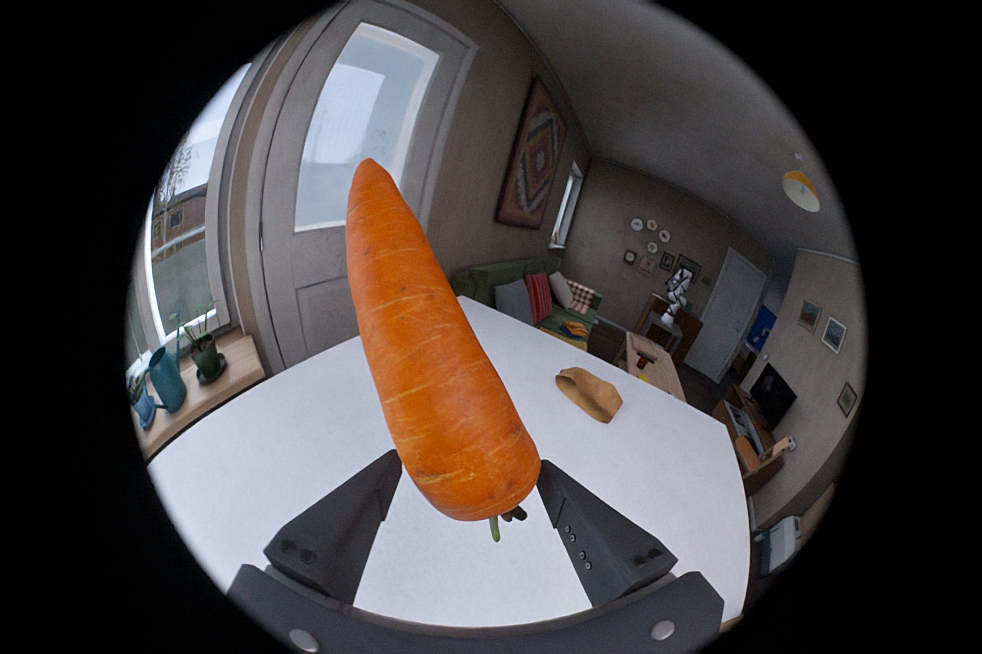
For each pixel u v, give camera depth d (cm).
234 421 22.6
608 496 34.1
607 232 304.7
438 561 20.7
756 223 136.0
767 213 96.6
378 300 8.4
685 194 216.9
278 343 56.9
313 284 63.5
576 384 56.0
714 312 253.8
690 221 229.9
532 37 51.2
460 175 96.6
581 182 283.3
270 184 32.0
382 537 21.4
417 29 22.5
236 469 16.4
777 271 187.2
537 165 147.4
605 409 55.6
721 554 16.0
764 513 50.1
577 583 19.4
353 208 9.8
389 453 9.1
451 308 9.6
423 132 66.3
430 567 19.6
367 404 40.7
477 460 7.5
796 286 91.8
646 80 58.1
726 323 245.6
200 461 10.7
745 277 203.7
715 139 72.2
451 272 131.6
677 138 109.7
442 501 7.3
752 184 82.3
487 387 8.7
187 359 22.2
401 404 7.7
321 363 45.2
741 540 16.2
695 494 33.1
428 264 9.8
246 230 31.6
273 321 52.7
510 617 14.4
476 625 12.7
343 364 47.5
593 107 128.9
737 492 30.6
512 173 126.7
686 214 229.2
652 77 51.5
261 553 8.6
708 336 270.1
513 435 8.6
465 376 8.3
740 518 22.5
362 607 10.7
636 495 34.3
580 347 153.4
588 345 267.3
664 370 160.2
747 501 81.6
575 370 62.1
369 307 8.4
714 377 278.2
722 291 236.1
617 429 50.5
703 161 116.4
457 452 7.5
